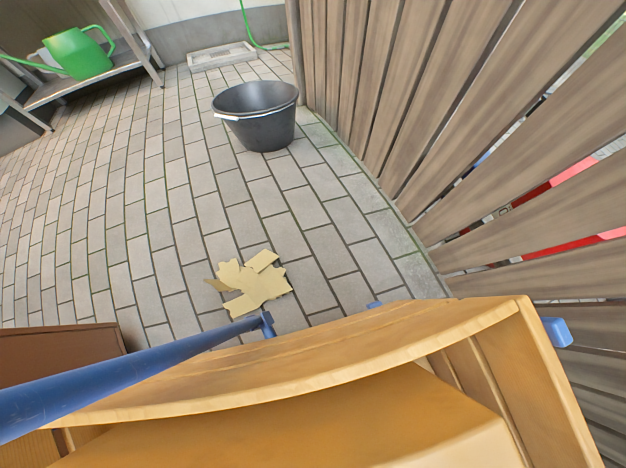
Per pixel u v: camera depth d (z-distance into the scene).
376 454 0.083
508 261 0.362
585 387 0.230
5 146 0.959
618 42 0.087
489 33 0.163
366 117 0.537
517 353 0.125
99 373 0.074
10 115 0.820
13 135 0.928
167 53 1.176
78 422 0.089
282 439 0.118
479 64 0.208
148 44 1.014
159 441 0.131
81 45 0.687
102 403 0.110
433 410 0.109
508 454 0.069
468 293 0.489
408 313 0.208
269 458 0.097
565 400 0.090
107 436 0.144
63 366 0.314
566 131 0.166
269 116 0.618
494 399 0.164
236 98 0.704
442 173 0.405
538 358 0.107
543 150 0.202
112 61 0.947
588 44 0.106
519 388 0.128
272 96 0.731
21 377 0.233
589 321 0.214
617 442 0.171
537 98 0.179
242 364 0.184
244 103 0.741
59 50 0.656
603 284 0.189
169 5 0.854
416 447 0.080
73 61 0.733
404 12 0.227
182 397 0.107
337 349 0.153
